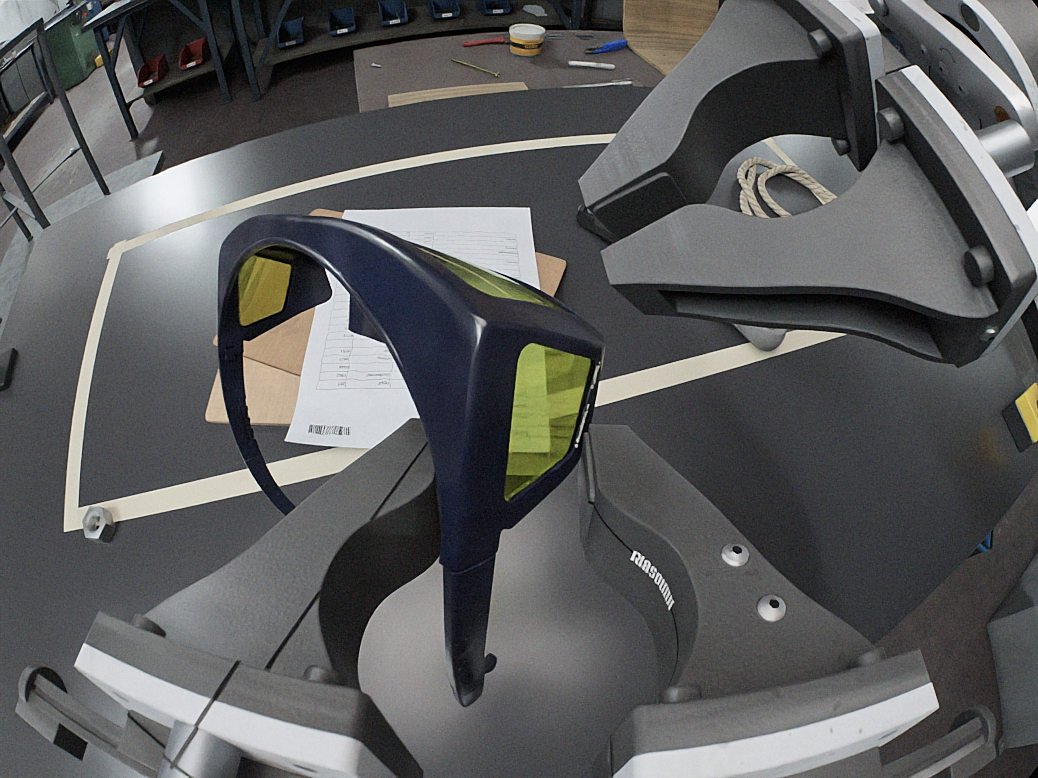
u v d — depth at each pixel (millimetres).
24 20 2181
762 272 76
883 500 382
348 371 417
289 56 2111
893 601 330
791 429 418
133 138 2105
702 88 88
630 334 462
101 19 1345
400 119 647
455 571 88
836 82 74
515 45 1219
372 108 1054
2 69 1775
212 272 486
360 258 94
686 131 90
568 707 299
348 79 2296
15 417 375
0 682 218
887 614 325
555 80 1160
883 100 58
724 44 86
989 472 397
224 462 377
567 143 624
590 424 105
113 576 312
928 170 55
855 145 87
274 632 59
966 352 64
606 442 100
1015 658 776
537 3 2607
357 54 1252
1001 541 1107
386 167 582
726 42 85
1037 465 401
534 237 522
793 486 389
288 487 371
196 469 372
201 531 345
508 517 94
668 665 73
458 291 79
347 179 568
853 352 470
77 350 426
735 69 83
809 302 87
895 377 457
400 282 86
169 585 318
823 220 69
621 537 86
